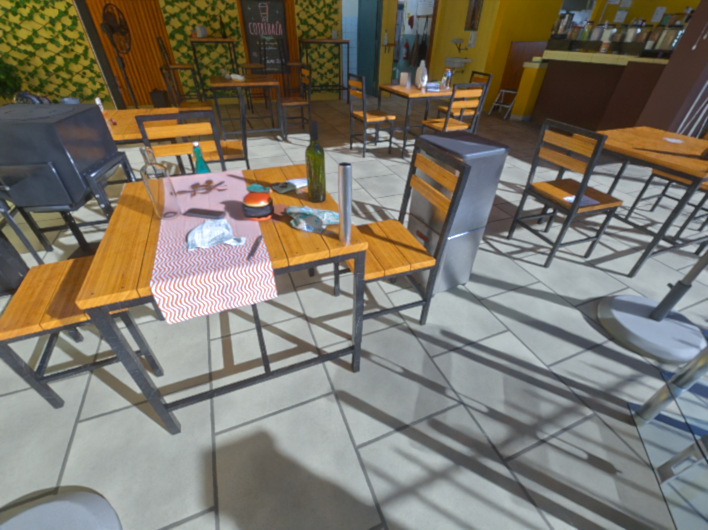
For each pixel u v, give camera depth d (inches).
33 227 80.55
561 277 81.89
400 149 166.31
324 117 221.29
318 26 243.00
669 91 139.40
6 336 41.31
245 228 42.61
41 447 46.33
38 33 190.51
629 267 86.19
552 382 57.09
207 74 232.80
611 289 78.51
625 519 41.15
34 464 44.54
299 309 70.27
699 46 128.17
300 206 48.34
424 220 67.78
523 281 80.18
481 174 58.02
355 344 52.59
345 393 54.38
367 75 293.37
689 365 42.56
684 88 134.80
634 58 154.43
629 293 77.45
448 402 53.52
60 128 51.49
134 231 41.39
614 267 86.02
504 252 90.58
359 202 114.33
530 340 64.80
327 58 257.32
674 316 66.97
